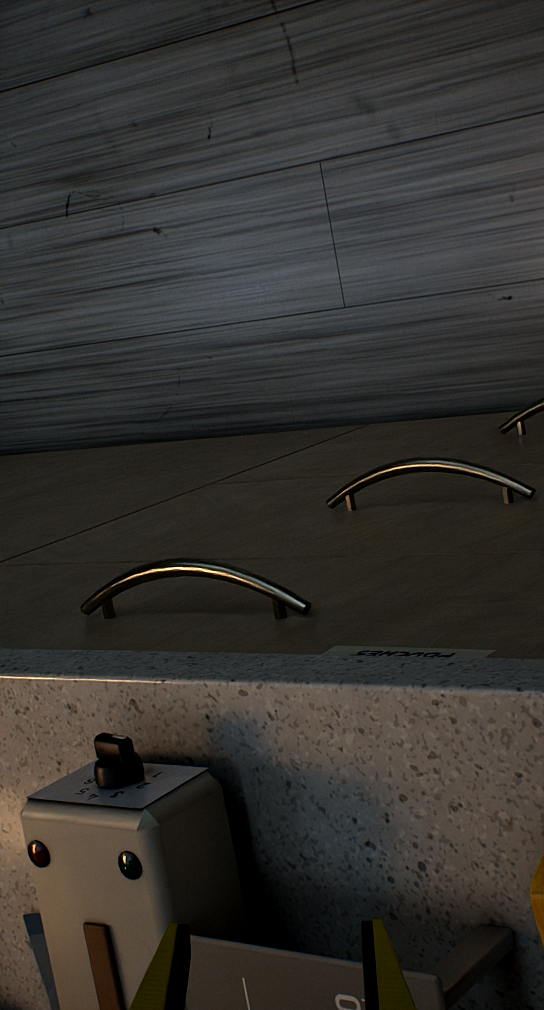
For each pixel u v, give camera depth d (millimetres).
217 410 1834
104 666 736
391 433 1507
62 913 679
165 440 1892
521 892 612
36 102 1881
